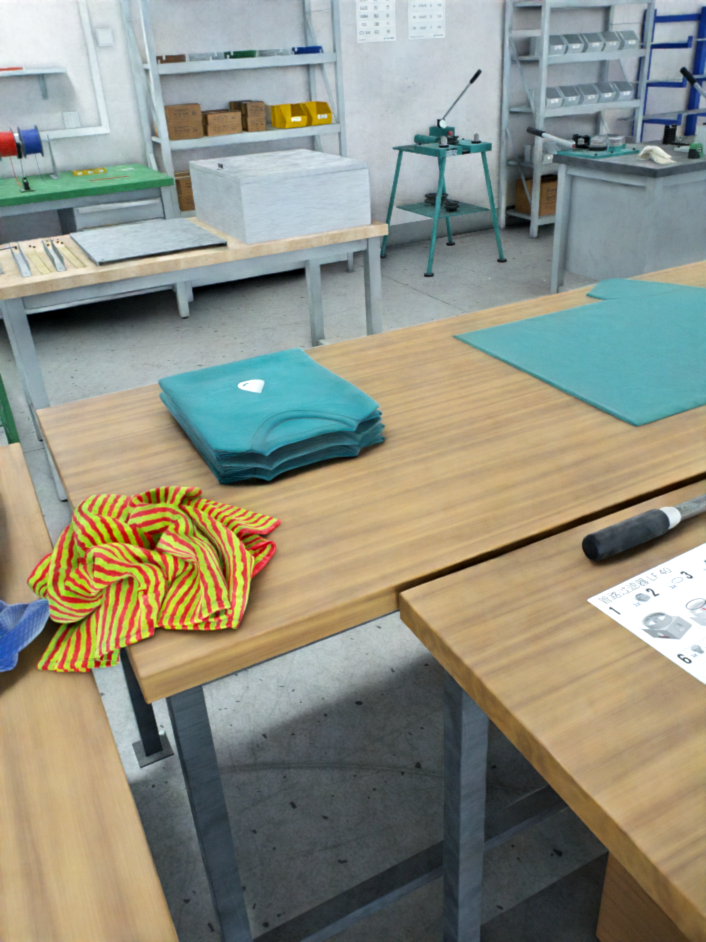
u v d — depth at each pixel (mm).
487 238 6115
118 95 4758
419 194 5967
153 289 4666
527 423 1287
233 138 4713
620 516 1030
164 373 3926
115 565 894
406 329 1730
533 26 5833
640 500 1080
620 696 755
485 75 5816
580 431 1251
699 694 752
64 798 745
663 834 624
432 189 6001
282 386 1327
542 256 5547
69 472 1219
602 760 690
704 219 3793
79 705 850
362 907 1266
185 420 1265
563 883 1283
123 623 876
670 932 1037
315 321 3661
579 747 704
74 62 4583
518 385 1426
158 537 1001
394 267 5494
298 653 2077
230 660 858
